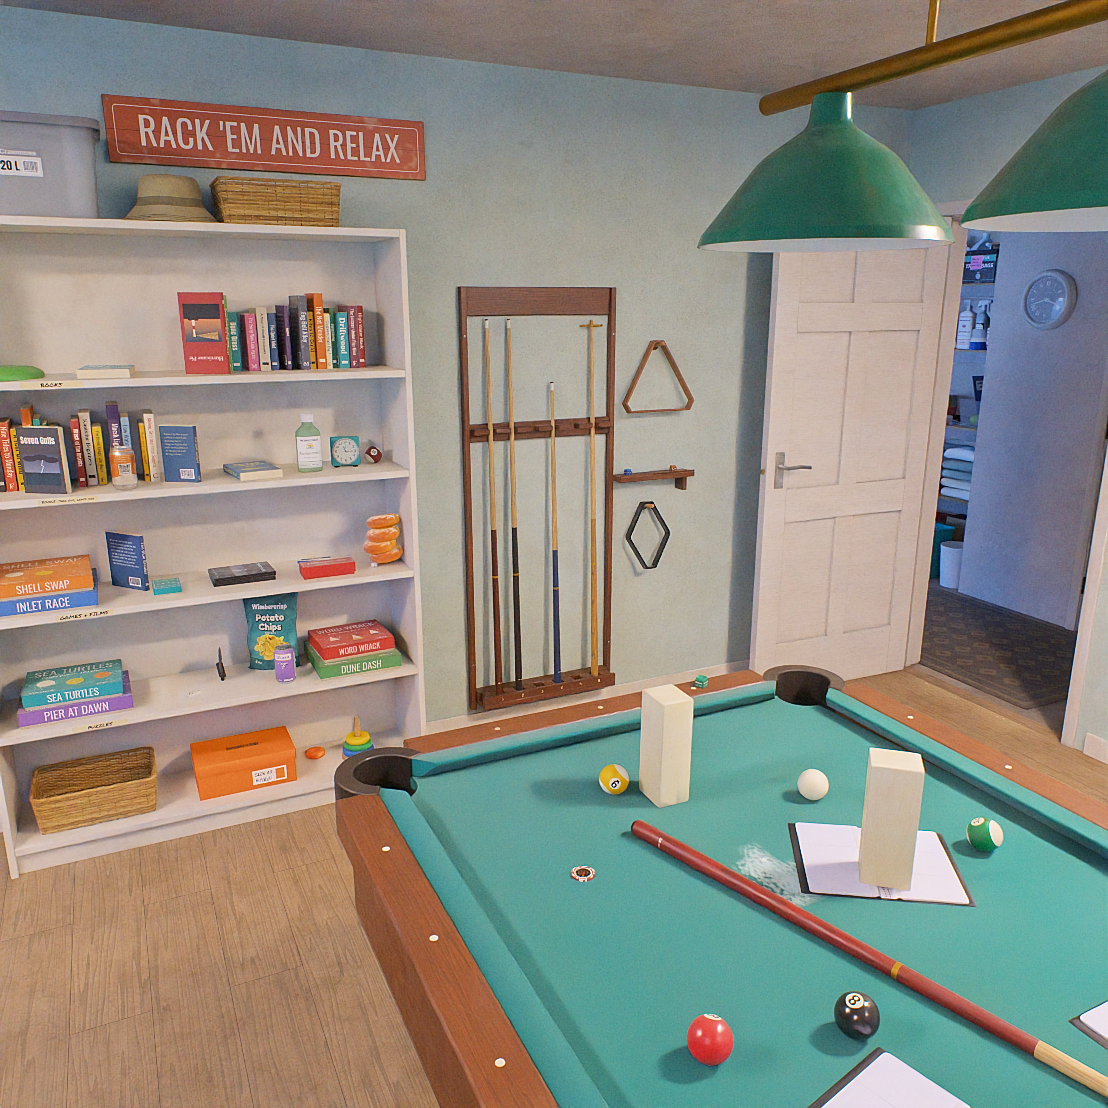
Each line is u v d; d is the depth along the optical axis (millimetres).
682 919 1424
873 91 3580
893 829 1465
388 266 2974
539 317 3433
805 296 3649
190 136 2796
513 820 1695
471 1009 1190
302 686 3054
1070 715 3587
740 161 3639
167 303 2884
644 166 3470
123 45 2687
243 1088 2051
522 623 3711
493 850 1603
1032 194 815
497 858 1580
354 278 3107
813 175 1162
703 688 2173
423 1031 1370
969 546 5425
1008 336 5037
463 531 3505
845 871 1534
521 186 3286
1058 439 4842
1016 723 3811
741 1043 1187
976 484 5331
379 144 3031
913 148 3964
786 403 3719
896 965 1294
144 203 2599
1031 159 846
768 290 3839
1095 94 824
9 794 2822
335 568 3043
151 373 2799
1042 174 820
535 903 1462
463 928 1345
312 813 3145
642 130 3433
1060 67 3235
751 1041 1191
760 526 3838
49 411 2817
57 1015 2264
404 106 3054
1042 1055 1153
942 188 3855
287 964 2431
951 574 5582
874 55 3058
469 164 3190
